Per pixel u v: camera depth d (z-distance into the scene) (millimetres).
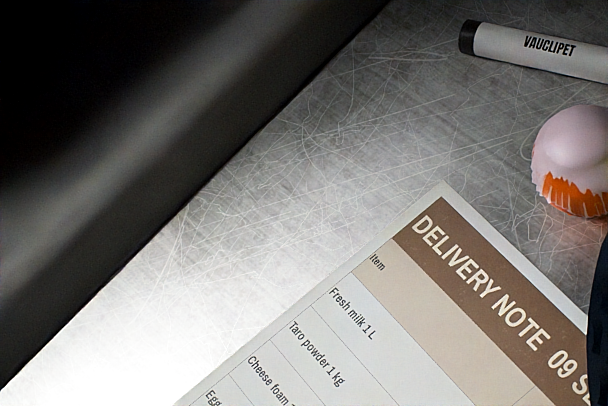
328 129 631
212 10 694
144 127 668
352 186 611
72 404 599
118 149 666
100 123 679
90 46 709
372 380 556
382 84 635
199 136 673
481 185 589
